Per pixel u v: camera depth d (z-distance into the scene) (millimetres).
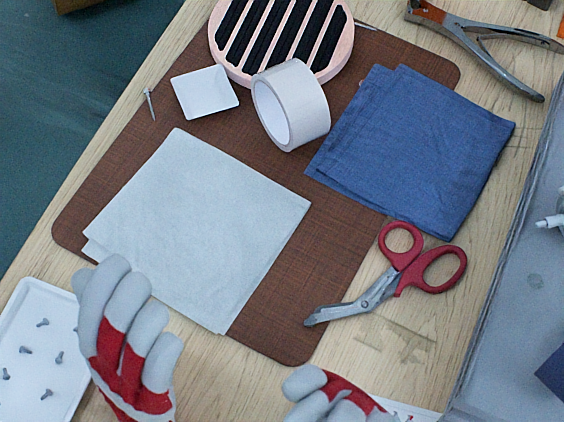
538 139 1012
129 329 636
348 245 929
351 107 1014
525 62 1068
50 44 2028
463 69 1057
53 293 876
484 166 977
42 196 1828
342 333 883
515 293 814
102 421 826
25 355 850
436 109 1016
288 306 892
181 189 947
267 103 986
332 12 1052
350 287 908
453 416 791
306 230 935
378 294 898
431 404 850
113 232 917
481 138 1001
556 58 1074
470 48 1052
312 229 936
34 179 1848
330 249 925
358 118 1004
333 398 630
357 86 1032
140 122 992
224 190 949
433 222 936
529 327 798
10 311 862
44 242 916
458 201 957
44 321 861
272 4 1059
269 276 907
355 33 1072
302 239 930
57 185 1843
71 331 865
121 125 992
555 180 878
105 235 914
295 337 876
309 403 610
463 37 1058
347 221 943
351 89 1029
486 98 1037
